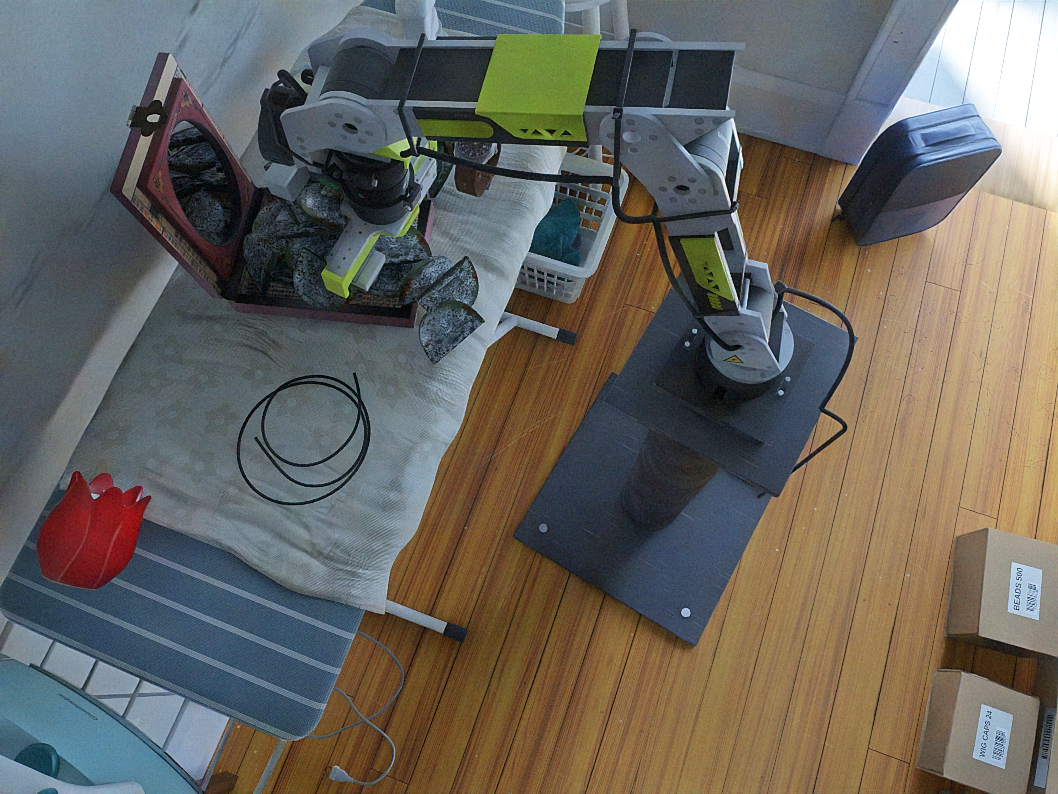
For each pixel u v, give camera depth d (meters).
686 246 0.601
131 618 0.749
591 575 1.610
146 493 0.788
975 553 1.523
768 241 1.873
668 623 1.572
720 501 1.652
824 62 1.711
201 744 1.480
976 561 1.510
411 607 1.613
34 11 0.661
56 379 0.830
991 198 1.893
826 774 1.478
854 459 1.685
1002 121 1.968
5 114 0.667
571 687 1.549
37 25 0.669
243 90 0.983
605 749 1.508
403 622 1.603
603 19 1.824
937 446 1.688
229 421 0.811
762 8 1.639
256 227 0.821
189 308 0.857
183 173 0.704
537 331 1.794
